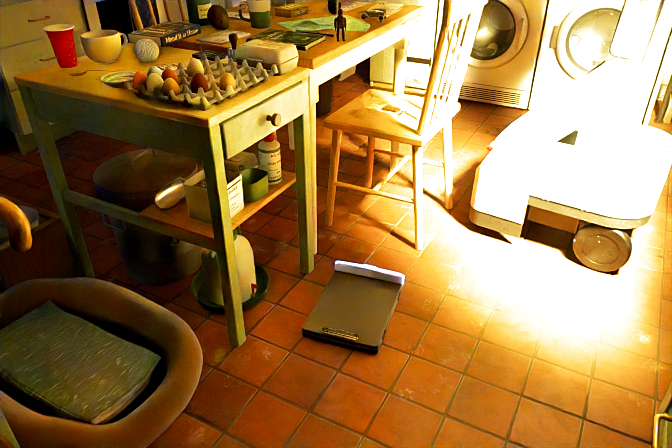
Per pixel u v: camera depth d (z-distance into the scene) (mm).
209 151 1287
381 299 1752
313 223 1952
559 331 1673
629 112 2993
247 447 1338
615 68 1736
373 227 2184
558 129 1925
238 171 1675
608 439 1348
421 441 1348
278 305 1789
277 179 1696
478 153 2771
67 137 2993
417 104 2081
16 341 1507
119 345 1495
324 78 1770
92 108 1440
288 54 1498
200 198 1473
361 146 2856
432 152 2784
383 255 2021
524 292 1832
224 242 1422
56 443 1189
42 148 1628
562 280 1884
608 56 1776
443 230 2162
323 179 2541
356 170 2618
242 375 1533
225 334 1674
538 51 3102
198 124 1258
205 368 1556
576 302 1787
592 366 1552
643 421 1391
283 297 1823
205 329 1694
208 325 1709
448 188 2249
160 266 1834
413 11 2152
